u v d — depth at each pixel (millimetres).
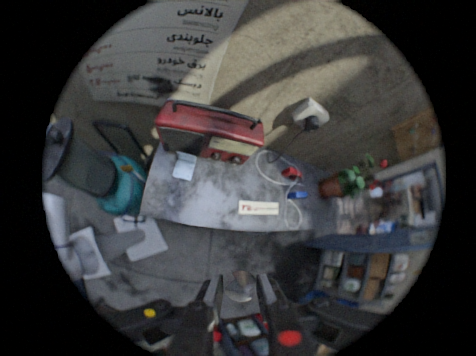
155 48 135
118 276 622
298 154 560
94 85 145
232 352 360
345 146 429
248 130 310
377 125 263
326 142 436
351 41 87
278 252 1421
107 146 570
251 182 461
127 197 479
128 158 538
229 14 92
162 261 919
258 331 683
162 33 105
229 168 443
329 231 1902
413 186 2947
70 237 165
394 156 369
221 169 430
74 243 145
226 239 1244
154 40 115
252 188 456
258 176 479
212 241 1184
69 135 104
